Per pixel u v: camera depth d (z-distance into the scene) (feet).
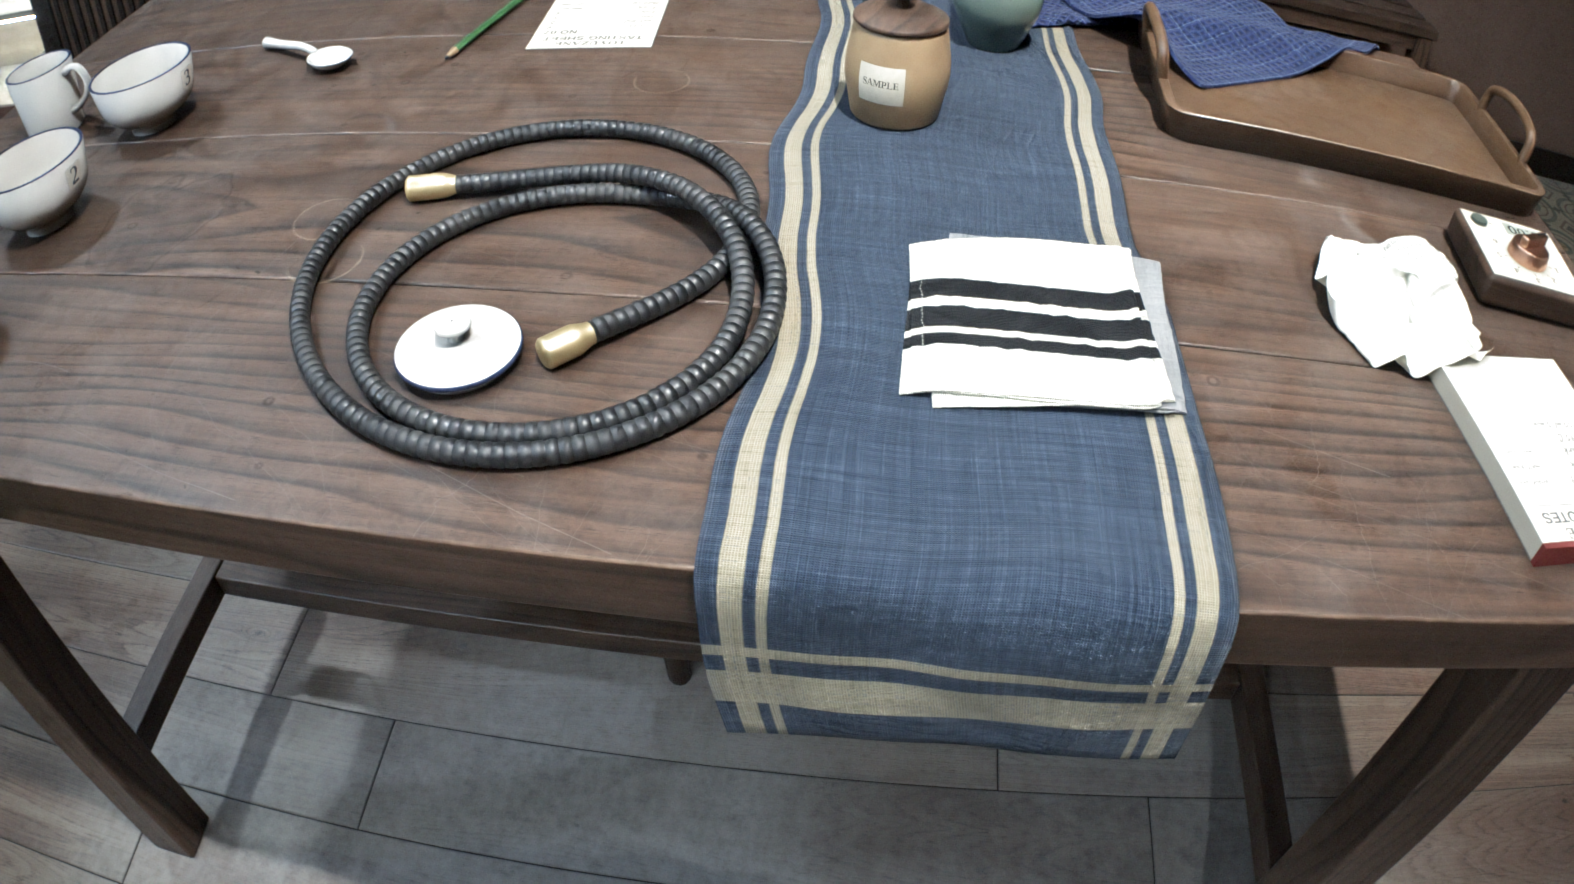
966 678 1.455
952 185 2.143
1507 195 2.204
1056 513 1.490
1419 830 2.188
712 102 2.405
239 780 3.632
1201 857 3.516
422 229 2.009
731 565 1.412
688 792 3.729
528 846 3.542
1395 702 3.964
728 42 2.668
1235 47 2.714
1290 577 1.411
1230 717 3.953
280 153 2.264
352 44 2.729
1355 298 1.902
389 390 1.604
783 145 2.245
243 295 1.856
